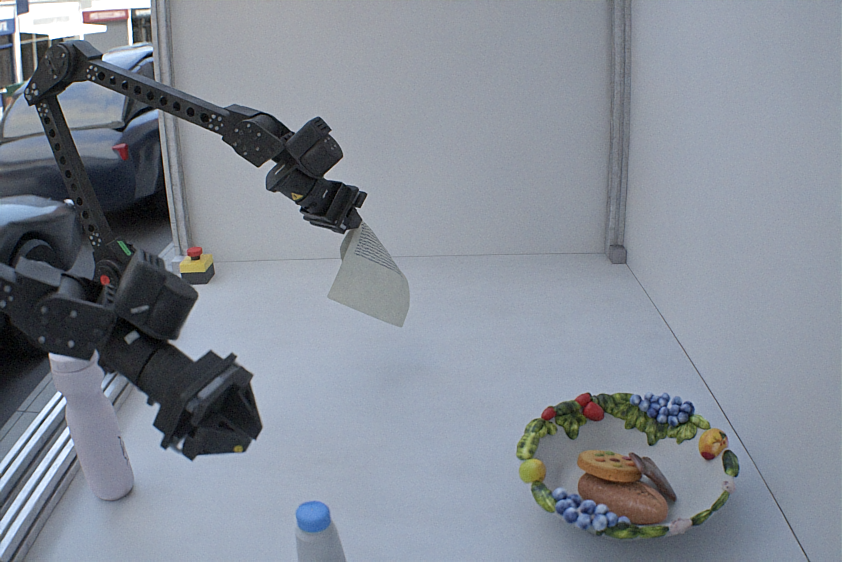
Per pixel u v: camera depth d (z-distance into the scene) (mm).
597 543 783
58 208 3469
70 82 1049
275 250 1726
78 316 556
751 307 927
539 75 1553
